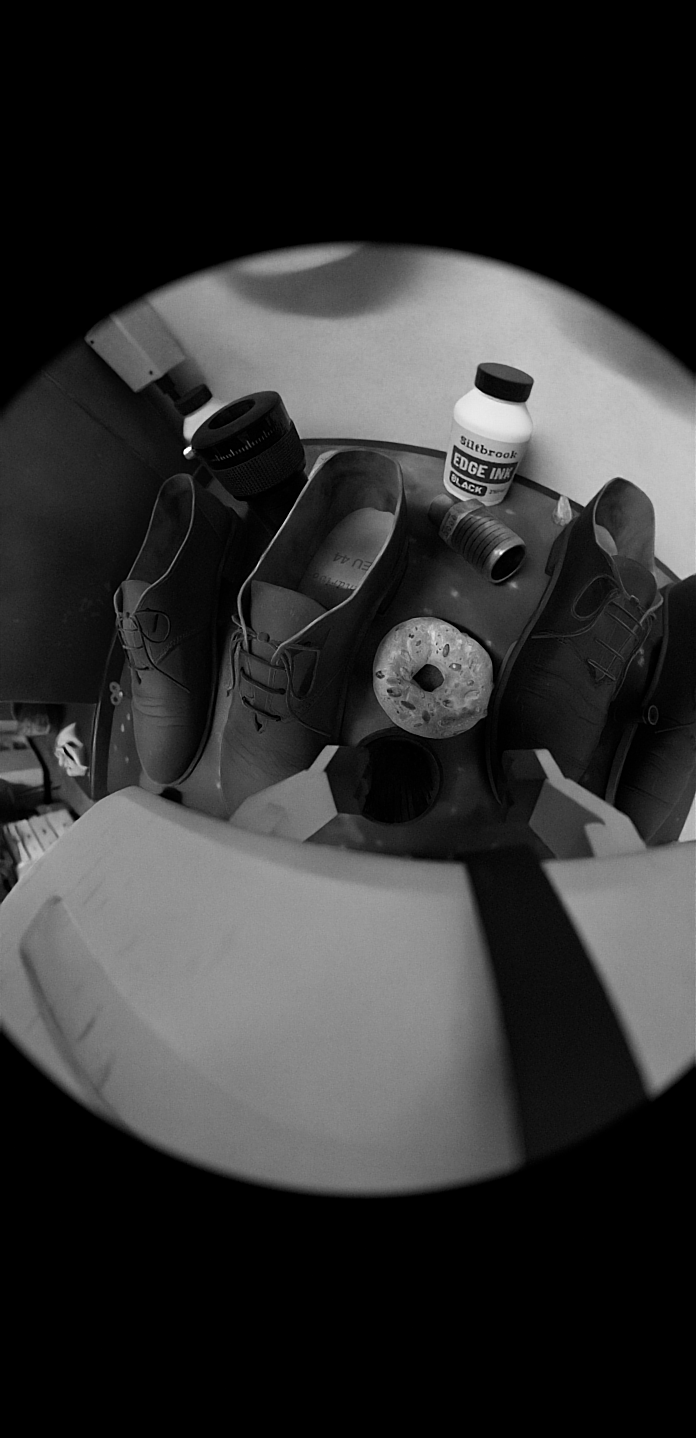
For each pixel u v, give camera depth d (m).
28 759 1.361
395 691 0.160
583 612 0.111
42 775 1.458
